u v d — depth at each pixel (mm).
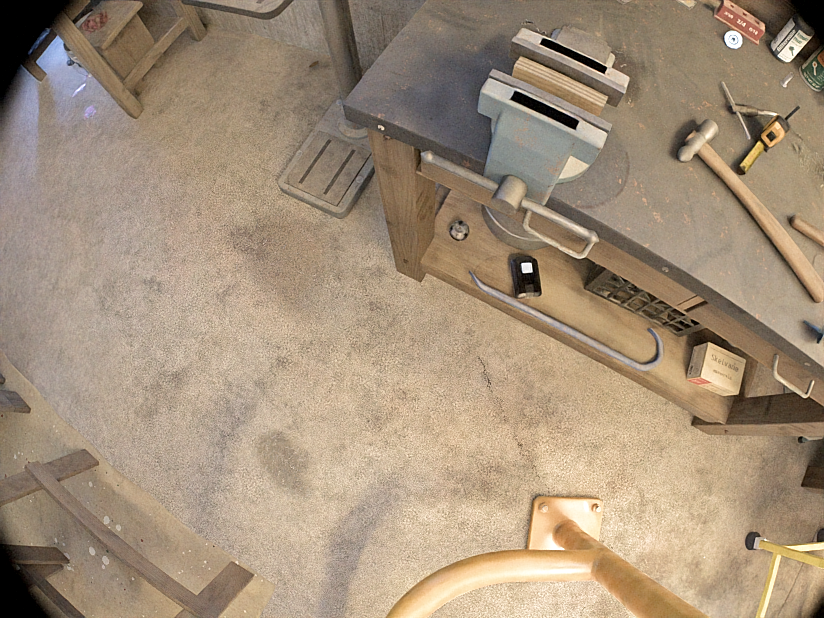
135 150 1606
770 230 556
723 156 599
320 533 1339
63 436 1379
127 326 1463
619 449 1387
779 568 1280
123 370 1432
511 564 954
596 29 644
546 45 418
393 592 1302
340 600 1295
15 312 1474
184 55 1704
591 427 1402
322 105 1625
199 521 1337
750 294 557
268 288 1487
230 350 1448
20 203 1577
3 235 1547
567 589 1300
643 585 737
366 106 607
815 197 591
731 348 1231
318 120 1611
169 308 1475
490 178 522
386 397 1422
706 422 1303
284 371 1436
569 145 413
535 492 1365
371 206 1541
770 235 560
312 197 1490
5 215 1567
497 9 649
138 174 1582
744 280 560
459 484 1371
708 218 578
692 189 586
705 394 1206
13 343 1448
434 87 614
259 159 1582
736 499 1343
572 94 423
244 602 1284
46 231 1543
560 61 411
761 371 1431
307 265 1502
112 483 1352
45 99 1699
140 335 1457
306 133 1600
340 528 1343
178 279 1495
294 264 1503
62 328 1461
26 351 1442
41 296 1487
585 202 579
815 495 1331
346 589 1303
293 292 1485
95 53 1227
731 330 692
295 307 1475
